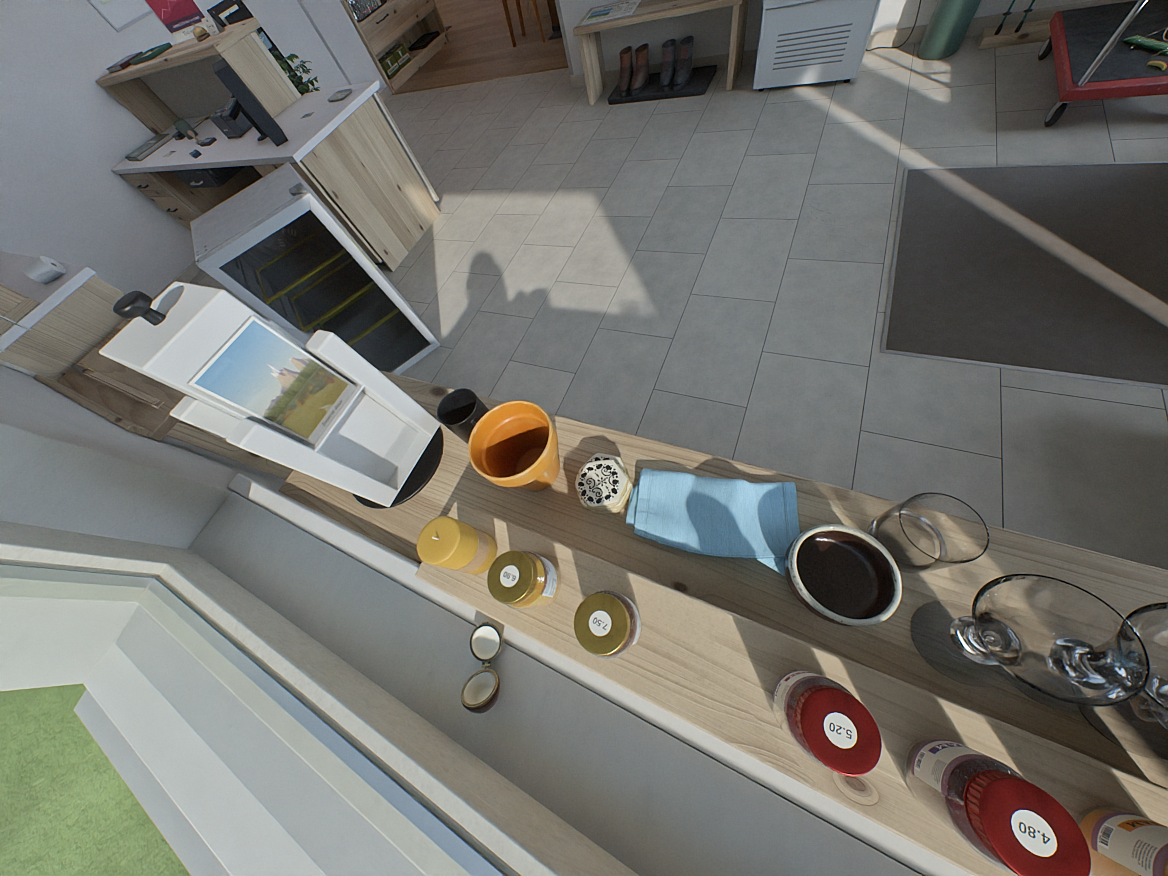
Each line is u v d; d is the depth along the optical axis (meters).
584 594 0.488
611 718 0.458
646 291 1.905
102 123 2.731
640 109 2.801
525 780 0.451
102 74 2.681
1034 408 1.227
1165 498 1.043
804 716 0.309
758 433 1.415
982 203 1.648
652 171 2.387
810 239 1.800
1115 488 1.080
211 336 0.417
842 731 0.299
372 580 0.625
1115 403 1.178
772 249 1.830
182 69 2.572
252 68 2.199
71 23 2.525
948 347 1.385
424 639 0.558
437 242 2.621
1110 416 1.165
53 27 2.472
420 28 4.874
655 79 2.897
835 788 0.353
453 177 3.029
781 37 2.239
